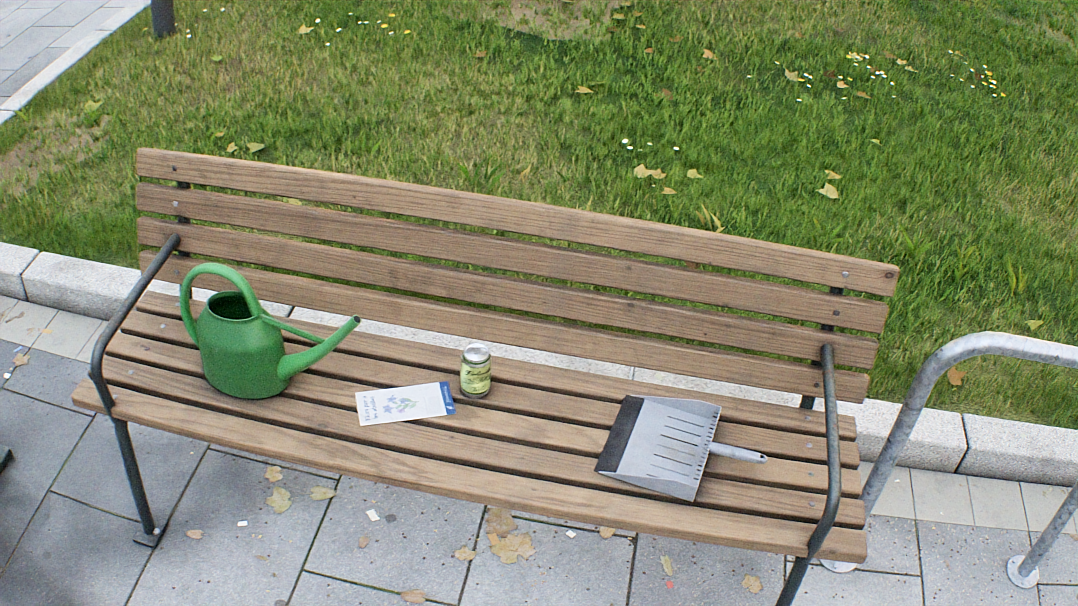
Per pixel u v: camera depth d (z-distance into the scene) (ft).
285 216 6.605
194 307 7.031
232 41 13.543
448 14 15.025
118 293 8.743
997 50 16.655
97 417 7.912
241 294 6.198
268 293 6.870
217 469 7.613
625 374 8.394
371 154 11.021
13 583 6.304
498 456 6.092
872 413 8.203
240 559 6.908
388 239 6.548
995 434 8.052
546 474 6.012
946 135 12.993
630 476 5.949
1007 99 14.762
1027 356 5.631
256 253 6.758
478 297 6.610
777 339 6.378
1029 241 10.860
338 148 11.316
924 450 8.009
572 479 5.995
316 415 6.246
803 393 6.502
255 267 9.205
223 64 12.961
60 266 9.010
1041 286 10.158
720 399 6.666
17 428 7.655
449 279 6.592
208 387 6.357
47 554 6.617
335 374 6.603
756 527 5.744
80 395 6.148
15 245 9.255
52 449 7.527
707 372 6.556
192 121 11.676
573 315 6.549
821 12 16.812
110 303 8.796
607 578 7.089
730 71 13.995
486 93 12.733
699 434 6.361
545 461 6.088
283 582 6.789
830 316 6.252
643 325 6.496
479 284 6.570
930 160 12.361
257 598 6.640
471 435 6.315
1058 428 8.143
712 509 5.853
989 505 7.815
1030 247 10.813
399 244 6.550
